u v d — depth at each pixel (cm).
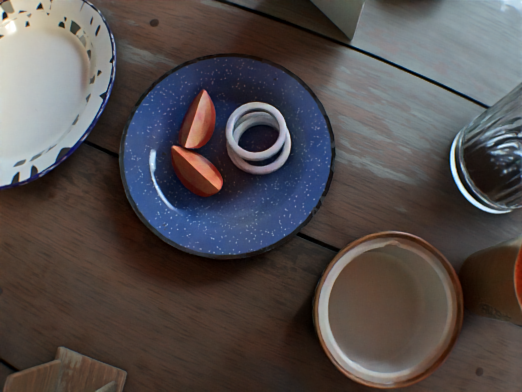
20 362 34.1
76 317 35.3
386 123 40.2
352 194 38.4
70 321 35.2
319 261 36.8
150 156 37.7
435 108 40.7
